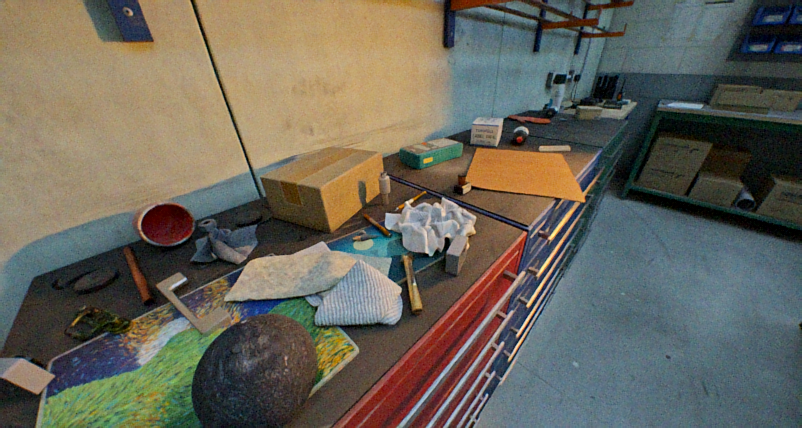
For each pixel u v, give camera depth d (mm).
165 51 426
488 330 526
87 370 256
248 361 184
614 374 1093
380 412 272
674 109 1975
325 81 652
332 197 464
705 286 1497
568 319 1348
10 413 218
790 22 1626
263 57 536
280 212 516
